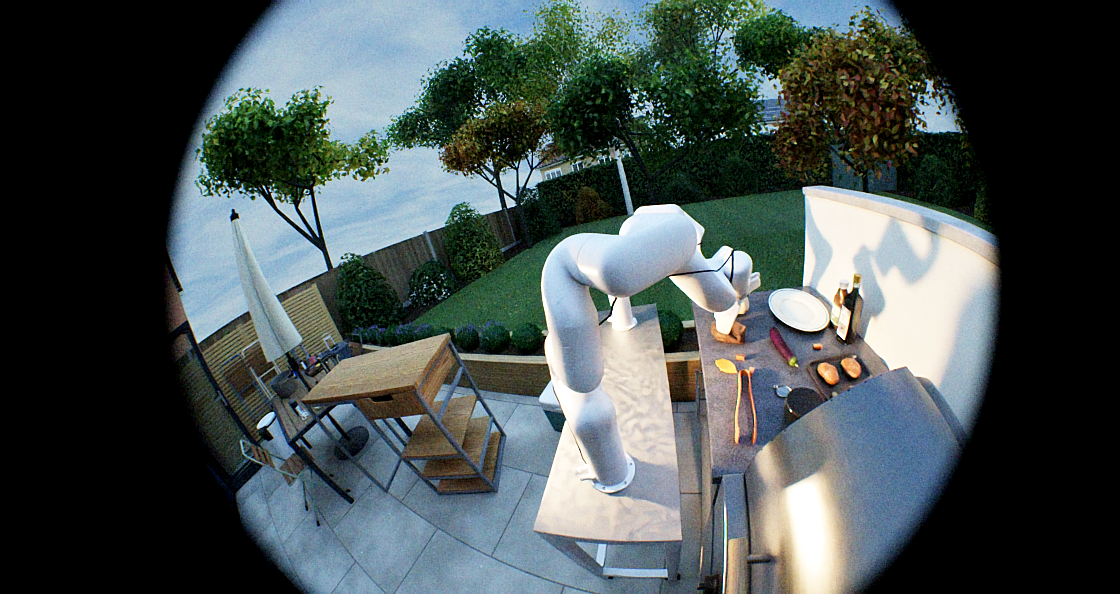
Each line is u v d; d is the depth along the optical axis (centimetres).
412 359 121.3
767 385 64.5
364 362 130.2
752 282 92.3
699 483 110.4
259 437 159.5
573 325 37.4
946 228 21.6
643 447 61.4
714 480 46.4
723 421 59.5
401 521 107.6
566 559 87.3
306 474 131.6
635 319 125.2
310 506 99.4
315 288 306.2
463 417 141.6
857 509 13.5
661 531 39.2
